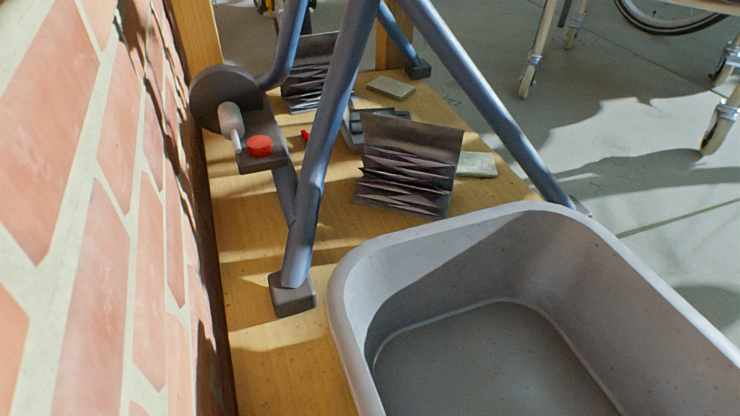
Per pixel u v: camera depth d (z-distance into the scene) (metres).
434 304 0.471
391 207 0.627
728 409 0.327
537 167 0.550
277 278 0.486
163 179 0.405
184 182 0.515
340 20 1.701
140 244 0.270
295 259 0.485
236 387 0.419
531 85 1.227
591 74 1.405
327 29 1.619
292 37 0.667
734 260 0.795
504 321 0.485
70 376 0.139
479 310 0.495
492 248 0.457
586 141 1.090
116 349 0.183
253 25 1.619
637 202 0.913
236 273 0.526
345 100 0.493
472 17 1.795
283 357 0.445
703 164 1.033
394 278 0.424
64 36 0.213
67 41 0.216
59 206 0.163
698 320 0.348
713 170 1.015
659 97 1.297
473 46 1.549
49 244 0.148
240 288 0.509
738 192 0.954
